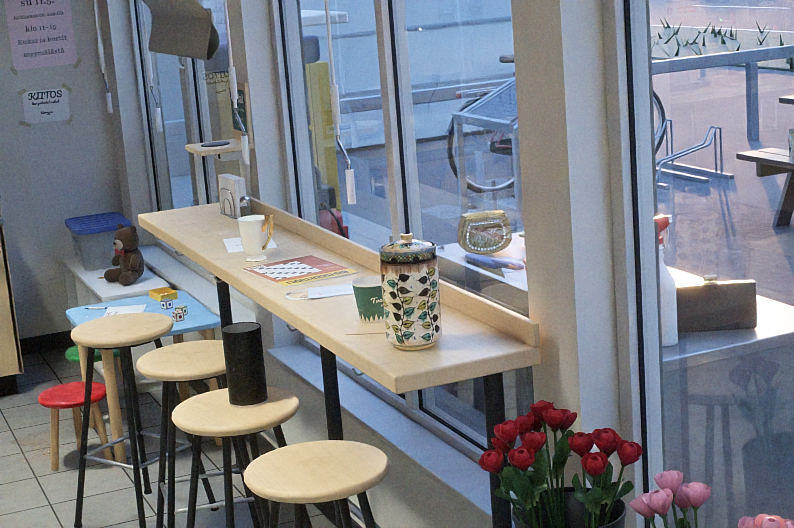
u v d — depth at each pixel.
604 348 2.864
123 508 4.741
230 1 4.639
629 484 2.571
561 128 2.758
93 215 6.592
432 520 3.716
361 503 3.133
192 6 4.859
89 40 6.583
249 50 4.576
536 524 2.619
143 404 5.832
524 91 2.873
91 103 6.639
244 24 4.554
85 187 6.698
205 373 3.954
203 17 4.818
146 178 6.604
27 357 6.667
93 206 6.730
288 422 4.792
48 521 4.677
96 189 6.721
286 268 3.785
